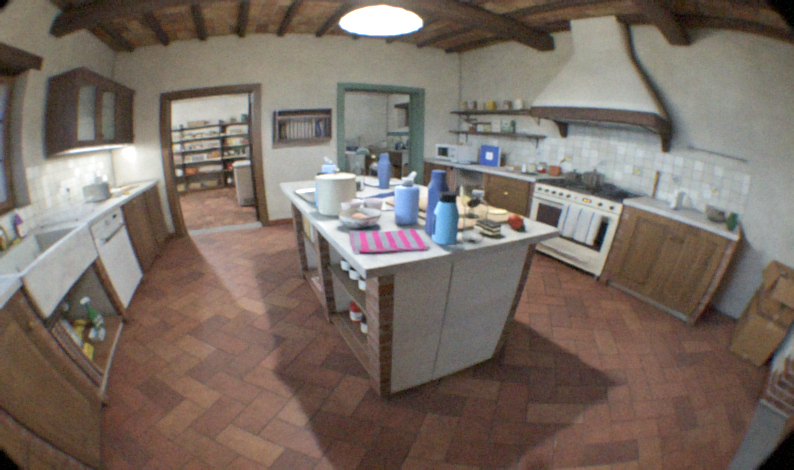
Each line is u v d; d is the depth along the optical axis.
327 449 0.844
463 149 3.827
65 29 0.624
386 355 1.046
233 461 0.689
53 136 1.104
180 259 2.582
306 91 3.180
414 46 3.423
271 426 0.936
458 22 2.036
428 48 3.511
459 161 3.975
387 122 7.881
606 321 1.636
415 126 4.031
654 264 1.672
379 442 0.898
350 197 1.243
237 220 3.911
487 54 3.283
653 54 1.460
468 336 1.223
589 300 1.926
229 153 6.376
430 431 0.957
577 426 0.851
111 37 1.411
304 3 1.893
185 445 0.701
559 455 0.707
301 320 1.784
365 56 3.249
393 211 1.330
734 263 1.312
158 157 2.735
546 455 0.725
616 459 0.573
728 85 0.947
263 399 1.097
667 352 1.178
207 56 2.458
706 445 0.354
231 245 2.999
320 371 1.339
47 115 0.994
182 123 5.650
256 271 2.430
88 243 1.139
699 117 1.369
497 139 3.660
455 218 0.907
